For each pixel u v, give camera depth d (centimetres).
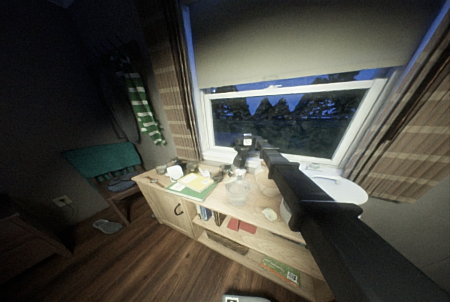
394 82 42.4
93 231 100.0
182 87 62.5
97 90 87.6
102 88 86.1
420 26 34.0
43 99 80.6
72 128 94.2
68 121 91.8
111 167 112.9
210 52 59.4
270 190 52.6
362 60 41.1
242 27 50.0
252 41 50.8
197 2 52.5
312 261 53.3
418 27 34.2
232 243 71.5
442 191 47.1
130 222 108.2
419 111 34.1
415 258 64.2
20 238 62.1
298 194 14.3
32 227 64.7
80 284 68.6
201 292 65.2
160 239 93.2
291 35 45.2
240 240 62.3
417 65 31.0
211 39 56.7
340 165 62.3
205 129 87.7
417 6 32.9
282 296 63.6
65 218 101.3
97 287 67.4
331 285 8.6
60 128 89.2
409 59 39.0
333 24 40.1
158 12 50.6
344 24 39.2
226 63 58.7
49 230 82.6
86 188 108.8
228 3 48.5
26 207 83.7
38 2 72.3
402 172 42.5
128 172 125.7
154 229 101.4
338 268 8.0
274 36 47.3
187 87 65.9
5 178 75.0
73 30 85.1
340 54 42.5
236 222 72.6
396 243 64.6
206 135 90.1
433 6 31.9
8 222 58.2
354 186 34.0
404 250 64.6
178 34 54.8
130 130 103.6
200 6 52.7
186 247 87.5
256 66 54.3
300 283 63.4
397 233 61.8
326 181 36.5
